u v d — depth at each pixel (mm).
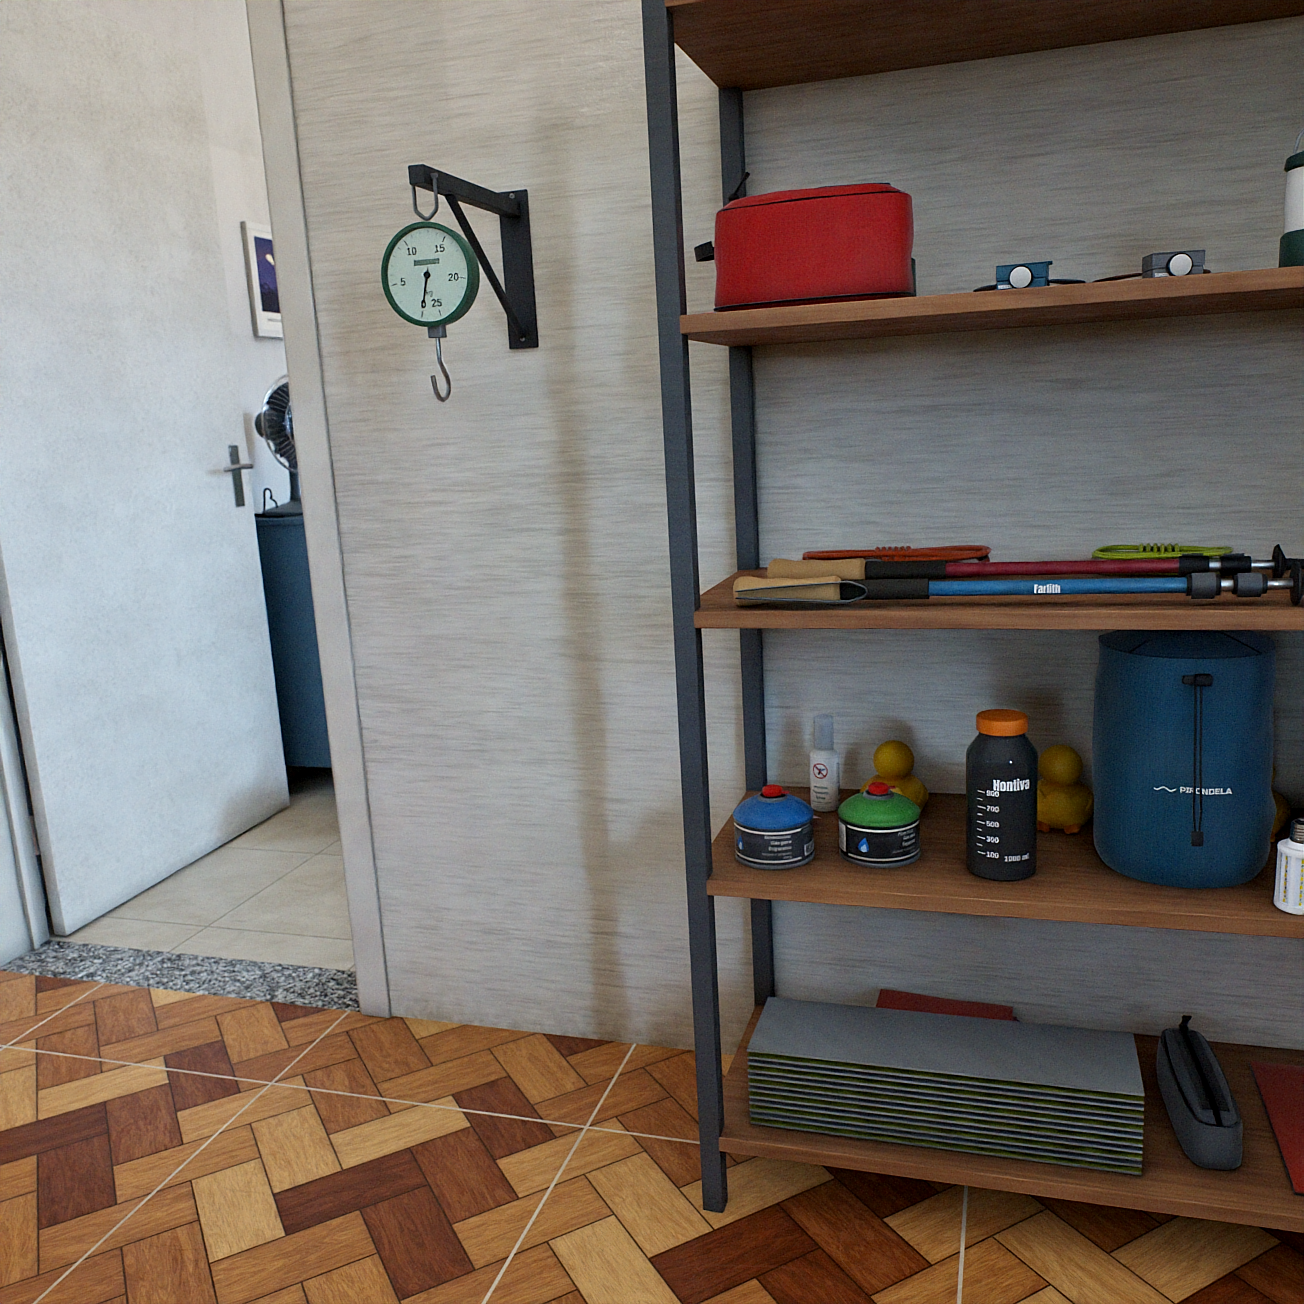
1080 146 1576
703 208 1738
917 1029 1625
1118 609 1316
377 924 2169
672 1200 1657
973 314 1320
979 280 1648
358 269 1921
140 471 2860
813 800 1759
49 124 2580
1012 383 1663
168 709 2961
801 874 1526
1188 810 1390
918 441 1718
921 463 1723
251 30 1876
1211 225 1550
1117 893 1417
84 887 2690
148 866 2894
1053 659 1726
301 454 2010
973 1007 1809
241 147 3525
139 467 2857
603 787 1987
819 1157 1561
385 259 1562
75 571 2659
